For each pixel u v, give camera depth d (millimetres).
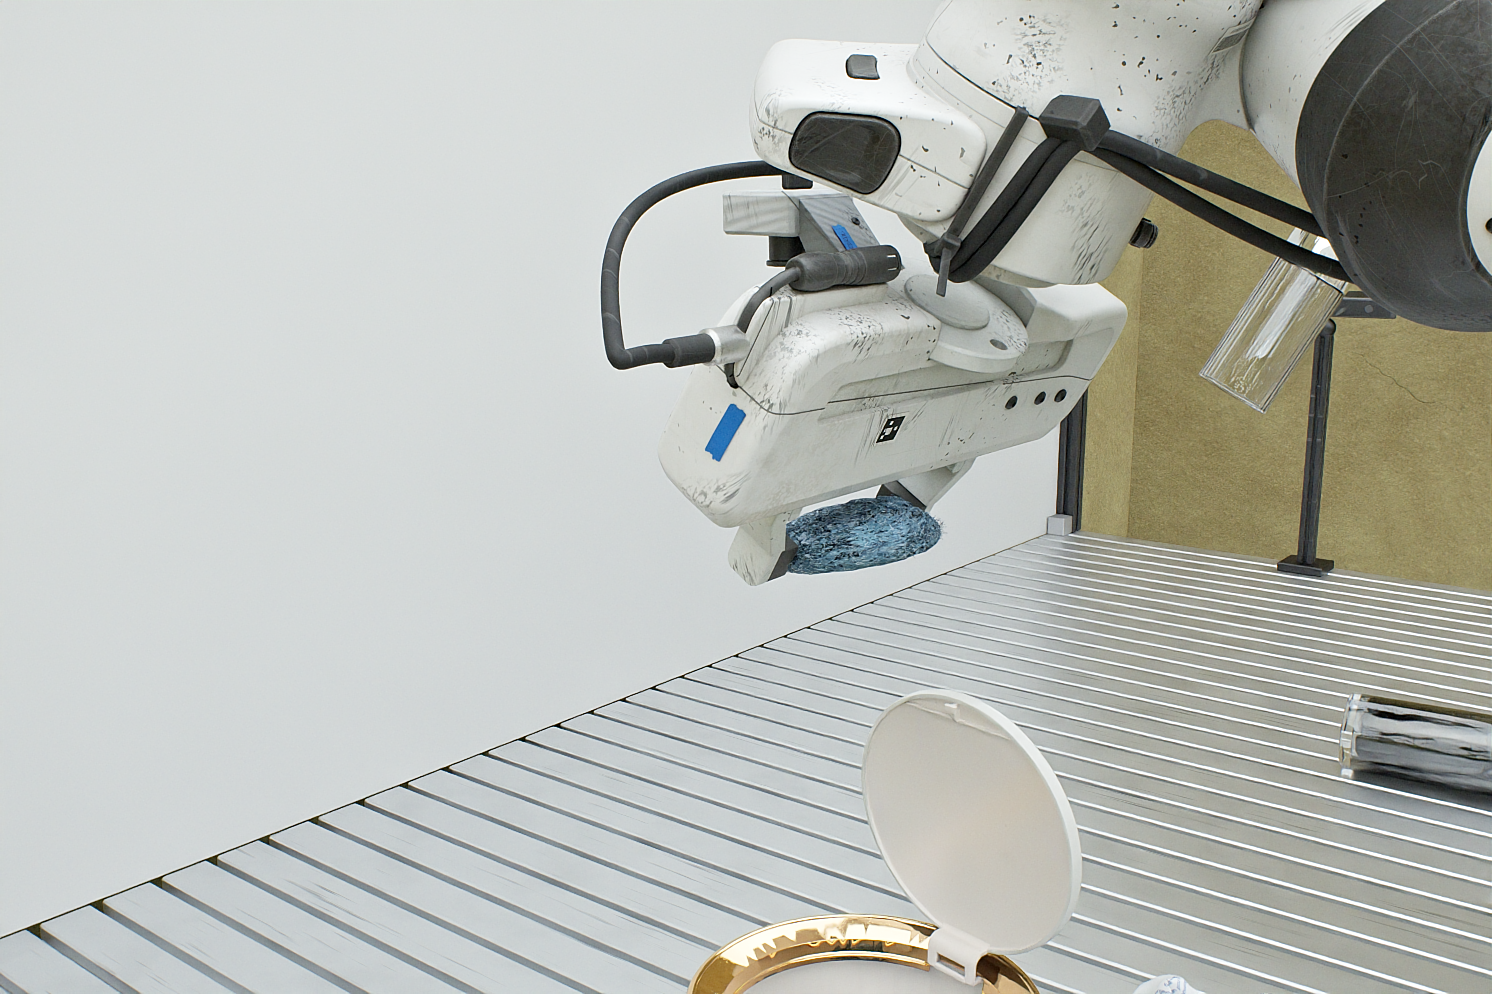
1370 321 2506
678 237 1384
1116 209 425
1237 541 2718
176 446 990
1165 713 1364
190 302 984
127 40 924
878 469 490
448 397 1180
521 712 1295
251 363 1029
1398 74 332
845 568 510
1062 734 1314
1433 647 1571
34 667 928
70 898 967
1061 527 2112
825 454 458
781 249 524
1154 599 1769
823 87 424
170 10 945
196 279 986
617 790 1181
